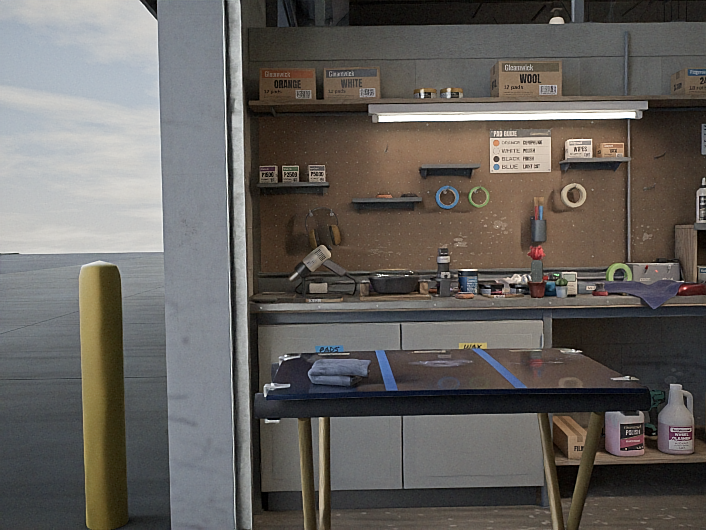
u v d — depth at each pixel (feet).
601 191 12.236
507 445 10.469
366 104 11.513
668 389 12.477
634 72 12.249
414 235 12.224
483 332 10.403
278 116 12.114
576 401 5.256
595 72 12.241
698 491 11.159
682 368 12.466
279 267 12.216
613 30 12.214
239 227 9.848
